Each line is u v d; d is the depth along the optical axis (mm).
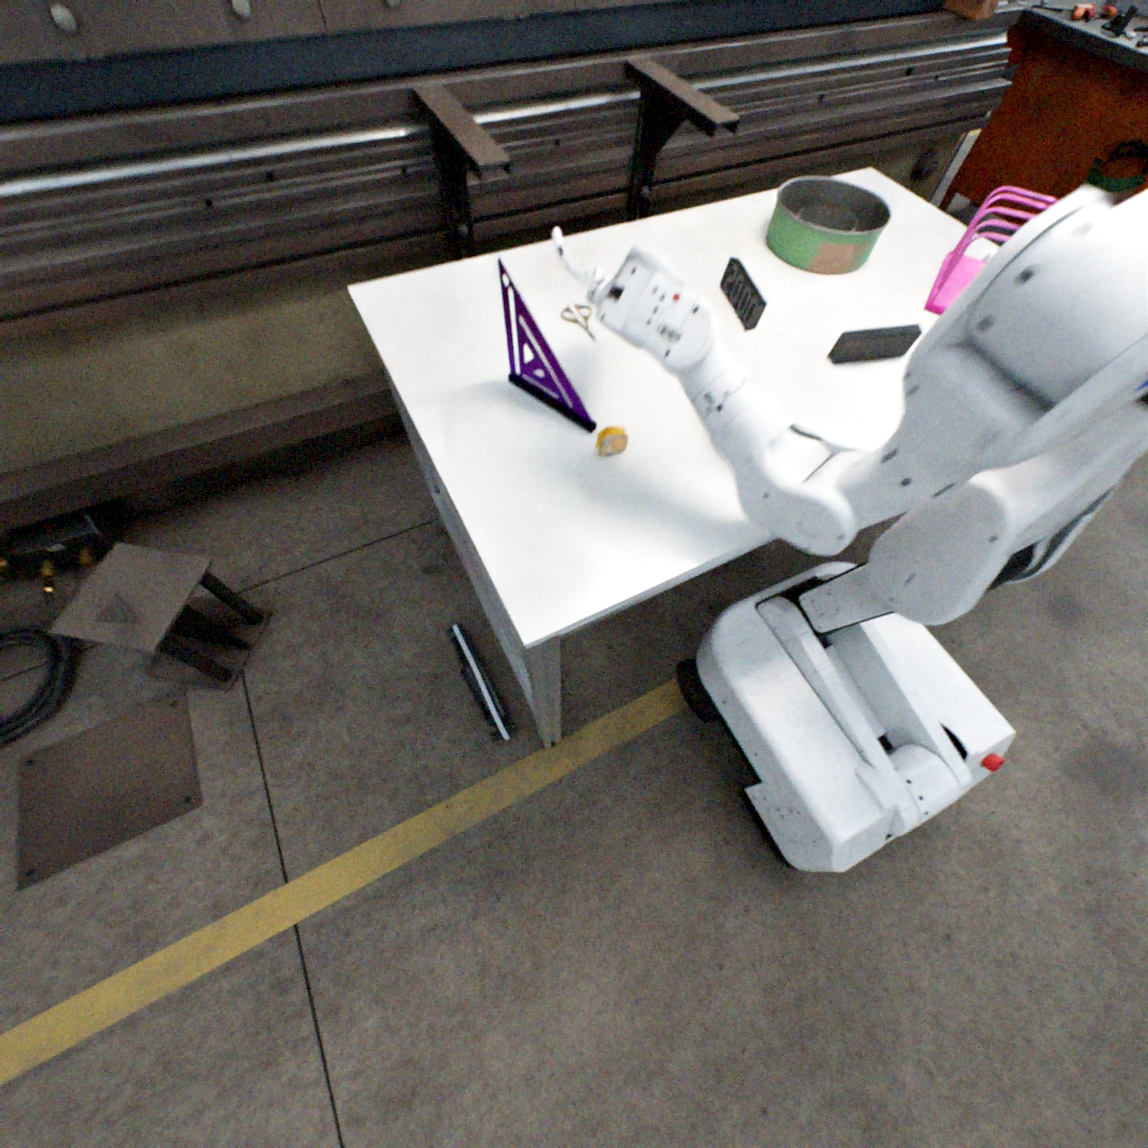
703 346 583
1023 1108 1049
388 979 1104
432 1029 1066
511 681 1449
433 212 1309
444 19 1118
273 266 1244
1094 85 2236
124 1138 967
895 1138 1017
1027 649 1578
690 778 1341
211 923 1138
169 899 1156
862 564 893
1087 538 1810
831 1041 1087
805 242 1056
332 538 1659
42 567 1458
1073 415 360
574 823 1274
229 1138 973
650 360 926
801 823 1026
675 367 598
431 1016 1076
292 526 1675
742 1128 1014
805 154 1709
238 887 1174
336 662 1452
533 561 700
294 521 1685
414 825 1254
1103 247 339
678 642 1534
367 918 1156
